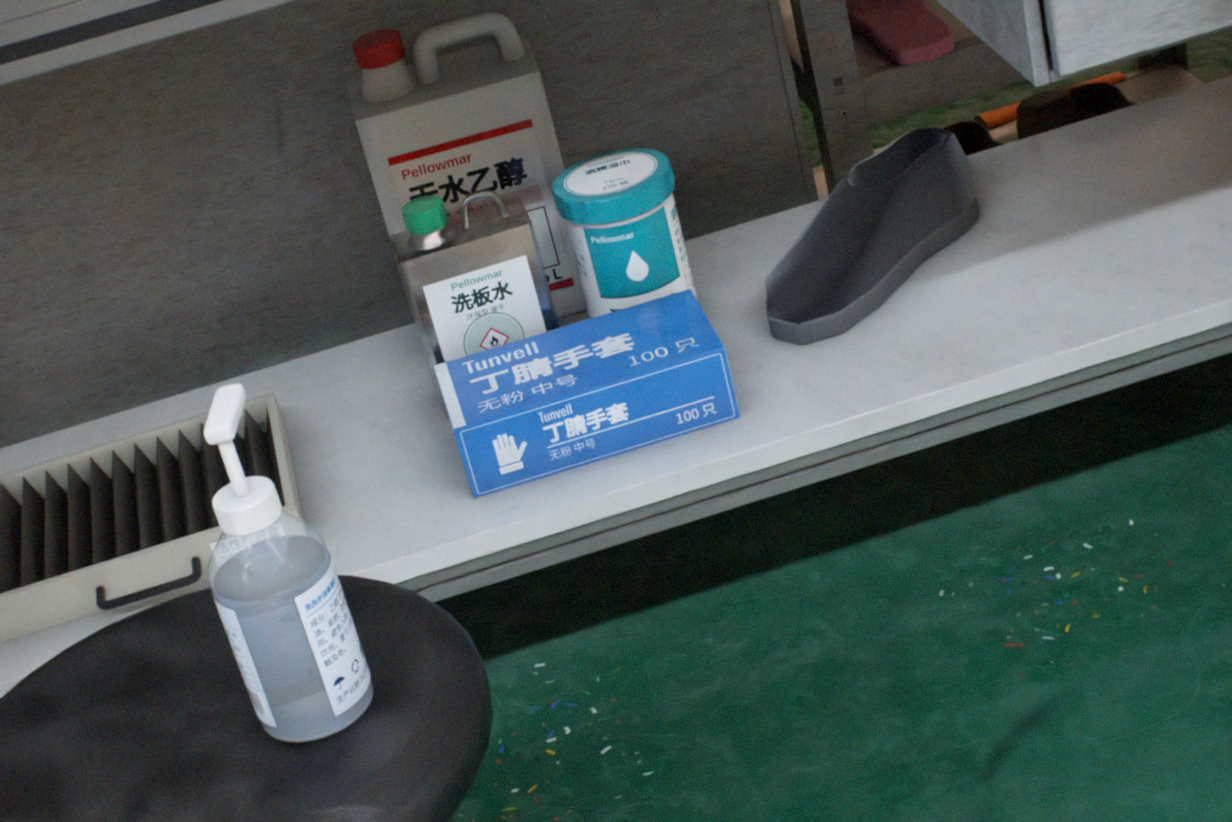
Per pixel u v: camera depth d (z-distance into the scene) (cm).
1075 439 228.0
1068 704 193.5
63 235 228.2
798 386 199.5
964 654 202.4
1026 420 233.0
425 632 136.9
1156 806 180.5
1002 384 194.7
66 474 210.3
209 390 224.3
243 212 231.0
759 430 194.6
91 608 192.7
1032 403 196.7
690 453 193.9
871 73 239.4
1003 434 231.7
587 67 232.0
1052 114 259.2
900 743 194.0
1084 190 219.3
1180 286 199.6
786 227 226.8
